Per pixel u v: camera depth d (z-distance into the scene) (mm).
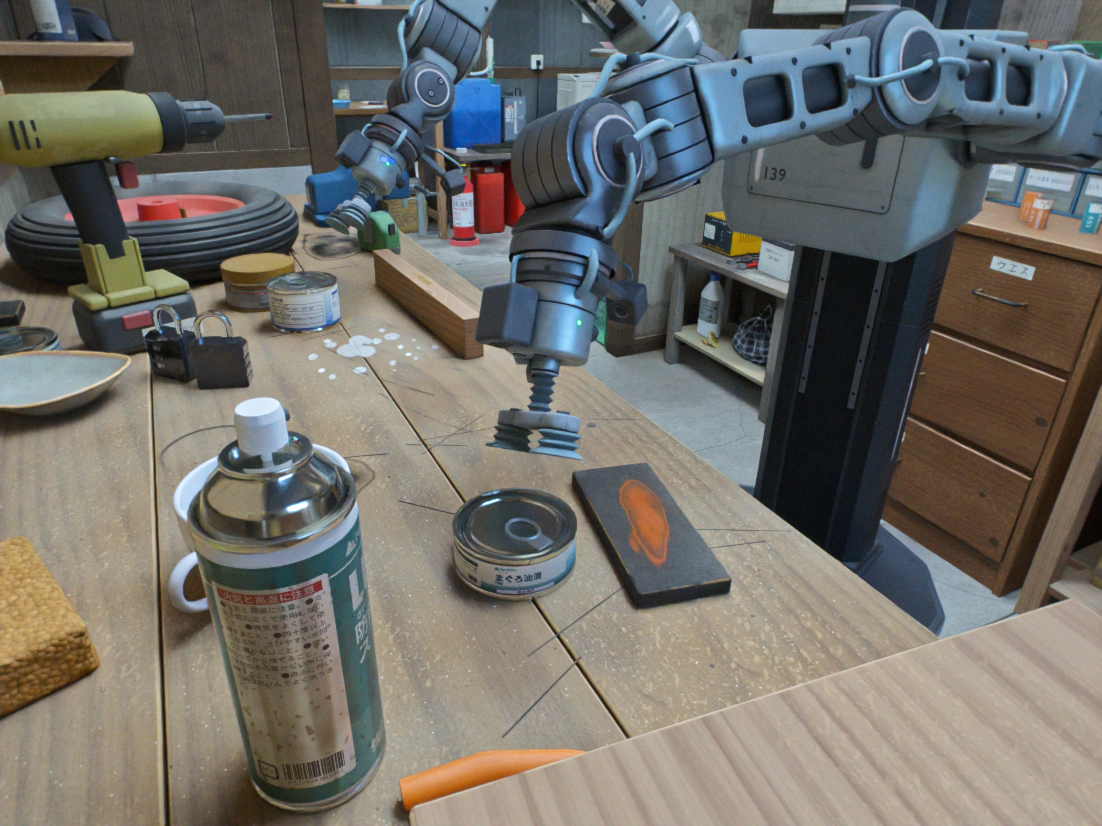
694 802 125
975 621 1623
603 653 399
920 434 1791
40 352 689
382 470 565
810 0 2202
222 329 830
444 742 348
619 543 467
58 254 904
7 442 595
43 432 611
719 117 511
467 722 358
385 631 412
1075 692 147
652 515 493
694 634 413
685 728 138
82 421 629
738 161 1049
